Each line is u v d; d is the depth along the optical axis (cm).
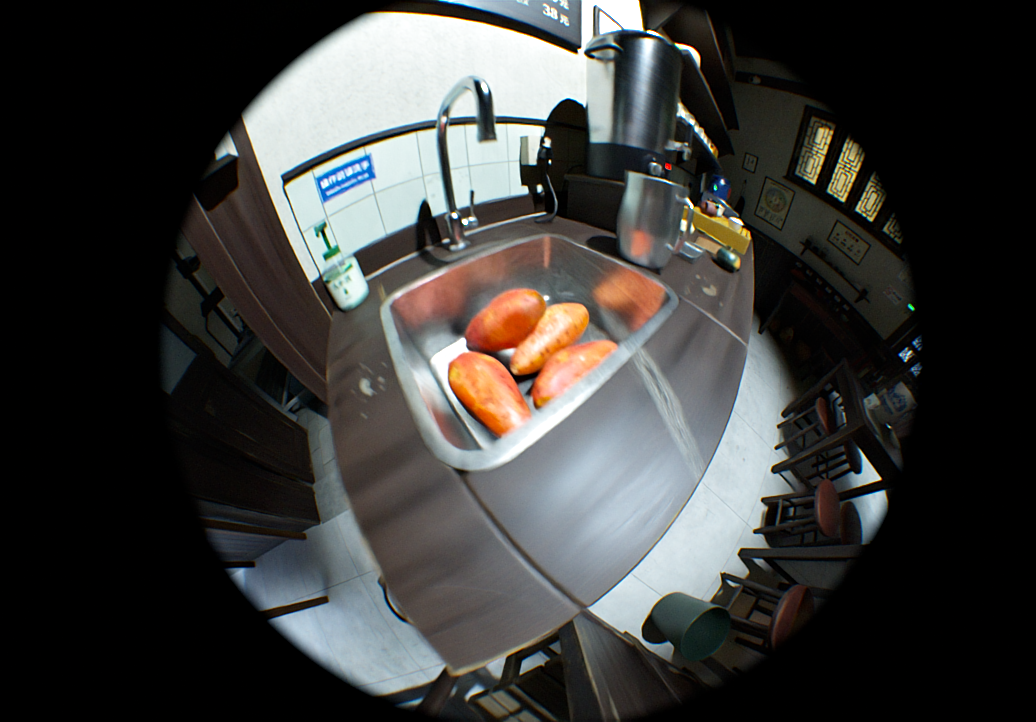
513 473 13.8
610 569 8.7
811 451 42.1
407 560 8.4
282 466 47.6
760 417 95.6
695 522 65.1
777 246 118.9
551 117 33.9
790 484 56.9
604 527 10.9
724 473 78.5
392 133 18.4
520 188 45.9
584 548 10.0
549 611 6.7
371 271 34.4
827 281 75.6
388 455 13.8
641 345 21.4
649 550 9.3
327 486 69.6
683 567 50.2
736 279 35.2
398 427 15.6
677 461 13.5
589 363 30.1
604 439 15.3
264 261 14.3
